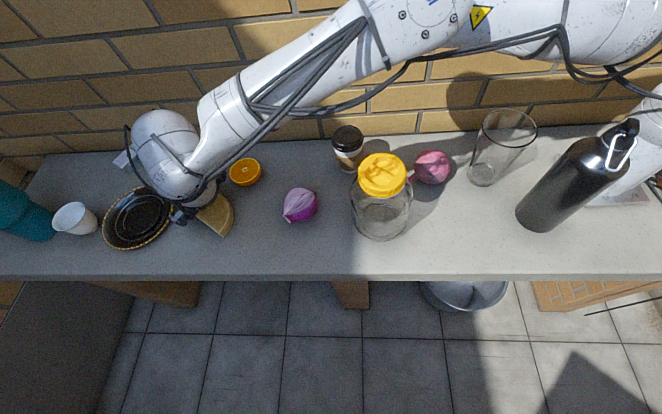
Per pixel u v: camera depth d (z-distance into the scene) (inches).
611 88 22.68
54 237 26.41
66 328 39.13
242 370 43.37
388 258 21.97
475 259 21.20
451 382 39.76
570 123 25.99
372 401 39.72
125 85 23.72
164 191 12.88
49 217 25.96
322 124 26.97
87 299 42.16
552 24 11.69
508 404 37.91
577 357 39.53
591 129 25.57
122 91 24.25
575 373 38.70
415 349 42.16
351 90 23.51
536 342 40.91
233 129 12.15
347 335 44.09
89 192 28.58
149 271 23.68
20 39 20.52
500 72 21.73
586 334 40.70
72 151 31.59
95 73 22.78
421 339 42.73
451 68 21.55
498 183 24.01
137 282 36.47
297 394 41.09
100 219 26.82
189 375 43.85
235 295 49.05
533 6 11.74
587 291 33.05
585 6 11.05
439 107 24.81
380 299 46.11
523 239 21.52
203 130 12.09
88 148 31.09
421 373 40.65
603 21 11.09
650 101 16.85
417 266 21.43
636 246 20.39
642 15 11.04
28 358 34.70
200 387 42.89
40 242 26.31
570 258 20.49
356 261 22.14
